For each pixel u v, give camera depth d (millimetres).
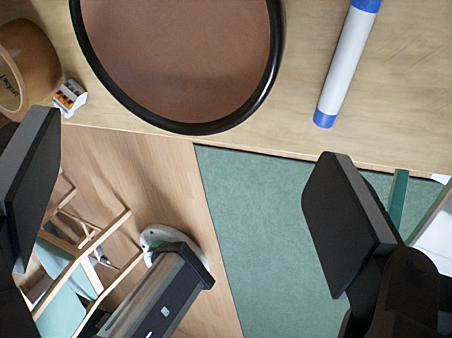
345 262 88
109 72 252
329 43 227
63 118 416
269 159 1504
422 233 495
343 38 207
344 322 85
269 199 1636
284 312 2125
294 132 280
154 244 2201
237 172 1633
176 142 1714
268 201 1646
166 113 252
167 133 347
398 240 87
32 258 2736
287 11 227
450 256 490
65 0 309
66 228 2970
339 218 94
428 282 70
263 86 194
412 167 247
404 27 198
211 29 232
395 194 853
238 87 227
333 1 210
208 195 1818
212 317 2627
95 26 240
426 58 202
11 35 324
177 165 1806
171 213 2072
